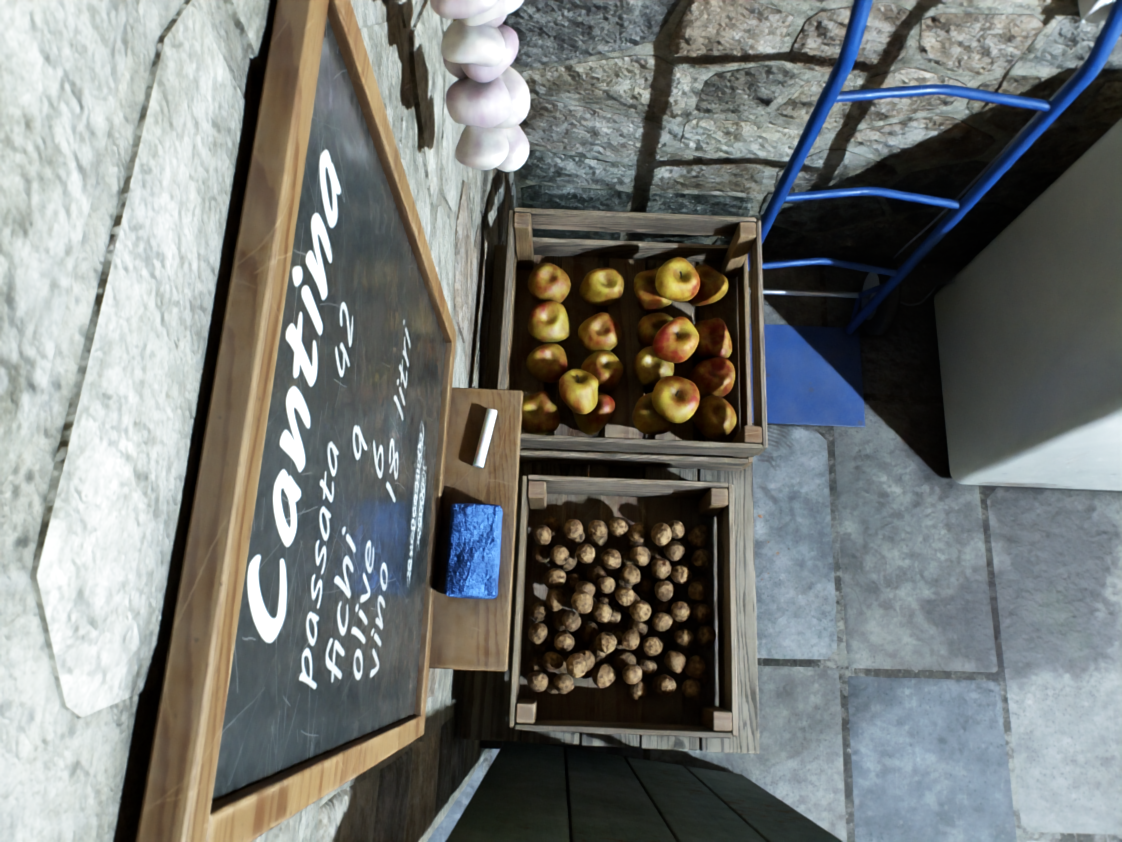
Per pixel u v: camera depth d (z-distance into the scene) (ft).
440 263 2.837
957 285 6.473
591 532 3.825
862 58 4.732
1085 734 6.080
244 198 1.087
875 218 6.430
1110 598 6.359
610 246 4.258
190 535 0.958
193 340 0.996
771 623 6.272
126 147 0.848
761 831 3.755
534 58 4.836
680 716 3.766
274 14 1.172
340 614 1.536
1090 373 4.779
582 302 4.333
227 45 1.079
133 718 0.908
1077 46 4.590
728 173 5.917
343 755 1.511
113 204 0.828
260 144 1.105
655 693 3.792
